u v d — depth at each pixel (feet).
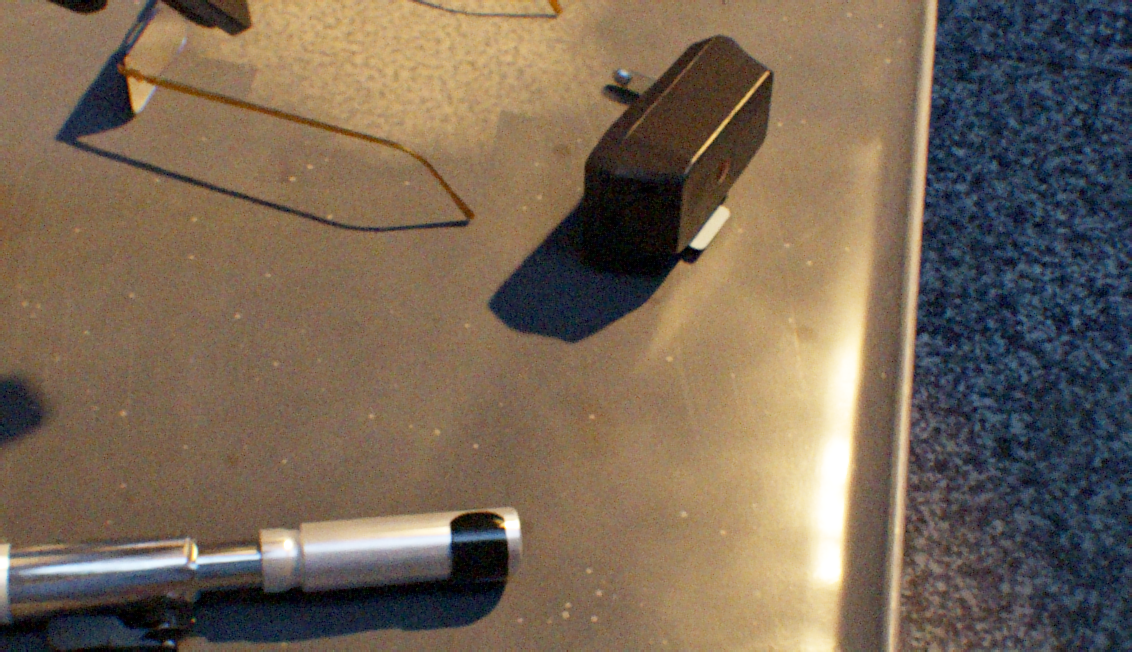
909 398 2.155
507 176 2.231
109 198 2.120
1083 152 4.959
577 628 1.821
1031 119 5.023
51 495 1.849
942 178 4.827
